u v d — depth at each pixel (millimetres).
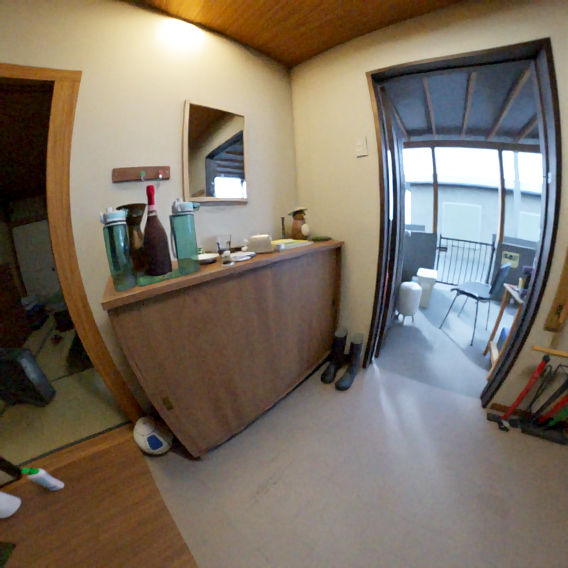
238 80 799
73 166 395
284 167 1225
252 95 901
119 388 648
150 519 280
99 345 585
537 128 667
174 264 723
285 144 1189
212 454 692
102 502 259
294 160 1282
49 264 1979
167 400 515
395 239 1094
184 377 555
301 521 371
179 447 695
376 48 586
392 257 1135
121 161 545
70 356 1167
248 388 791
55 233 403
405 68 561
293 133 1221
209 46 580
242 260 690
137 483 418
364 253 1127
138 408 718
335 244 1096
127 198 611
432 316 1854
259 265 706
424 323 1748
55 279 2108
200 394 607
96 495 273
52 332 1468
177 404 537
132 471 468
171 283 480
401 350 1415
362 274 1170
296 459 686
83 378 971
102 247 571
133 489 380
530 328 452
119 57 322
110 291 418
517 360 507
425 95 1128
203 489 491
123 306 395
